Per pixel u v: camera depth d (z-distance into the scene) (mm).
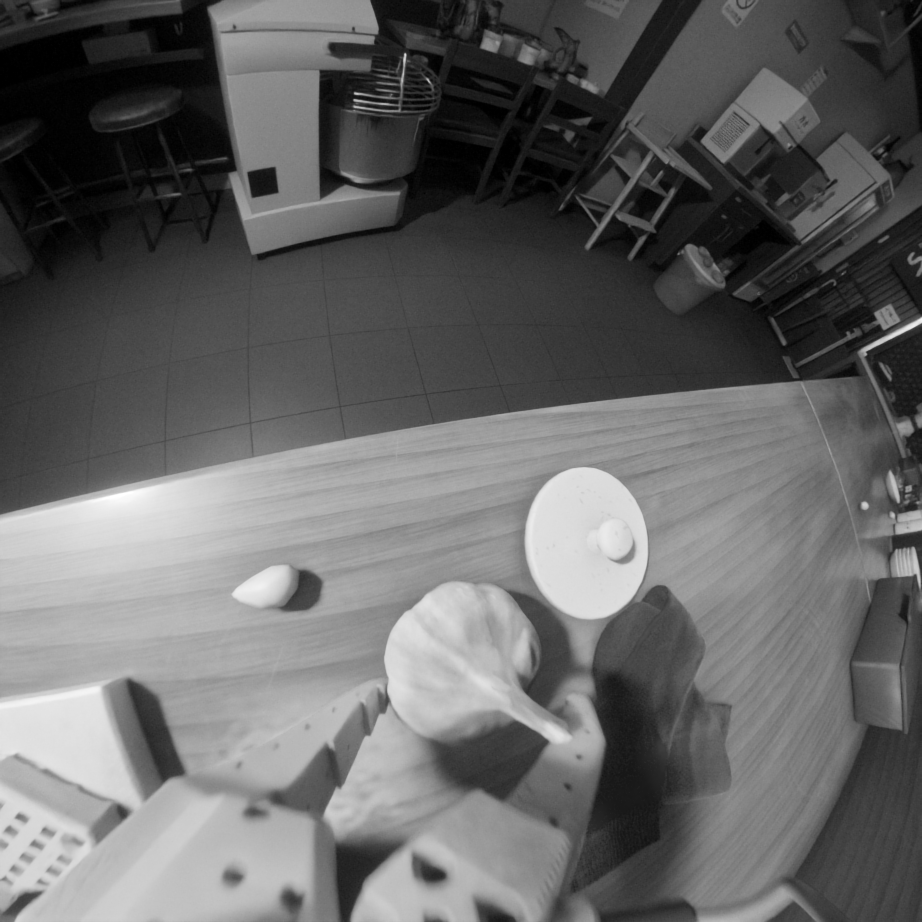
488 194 1677
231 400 899
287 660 100
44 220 637
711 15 656
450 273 1340
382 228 1314
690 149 1386
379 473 133
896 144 1060
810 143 1278
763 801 139
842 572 261
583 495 149
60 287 745
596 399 1374
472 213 1553
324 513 121
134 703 74
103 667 74
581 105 1052
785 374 2513
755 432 249
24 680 57
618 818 109
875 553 337
